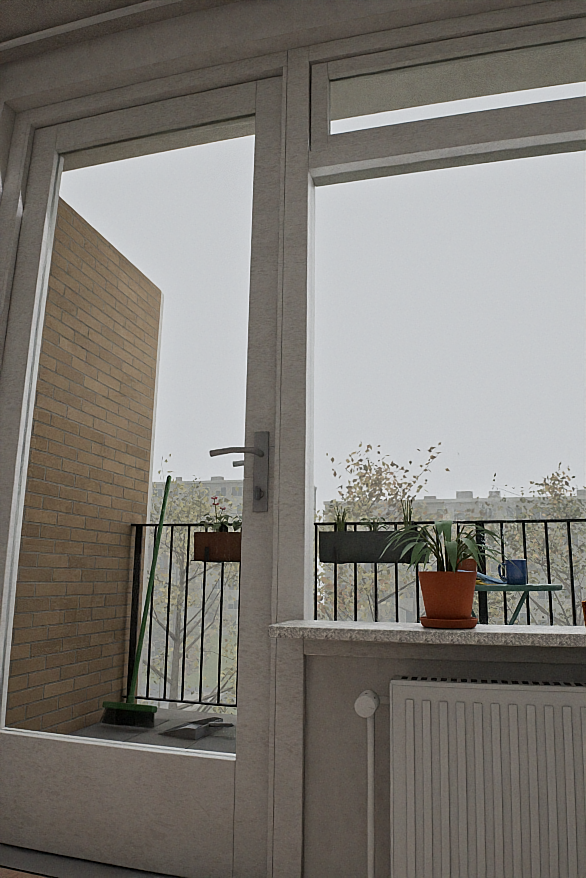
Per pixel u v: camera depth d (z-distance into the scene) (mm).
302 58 1807
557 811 1113
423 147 1636
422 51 1716
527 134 1565
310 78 1809
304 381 1584
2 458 1822
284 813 1375
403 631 1212
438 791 1175
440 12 1686
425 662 1384
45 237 1978
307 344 1615
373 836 1212
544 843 1107
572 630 1192
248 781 1439
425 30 1715
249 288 1719
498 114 1612
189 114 1911
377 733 1378
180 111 1924
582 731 1128
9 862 1486
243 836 1414
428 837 1158
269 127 1819
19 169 2021
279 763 1401
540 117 1566
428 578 1267
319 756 1401
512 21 1648
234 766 1455
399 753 1209
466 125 1630
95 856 1496
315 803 1381
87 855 1502
